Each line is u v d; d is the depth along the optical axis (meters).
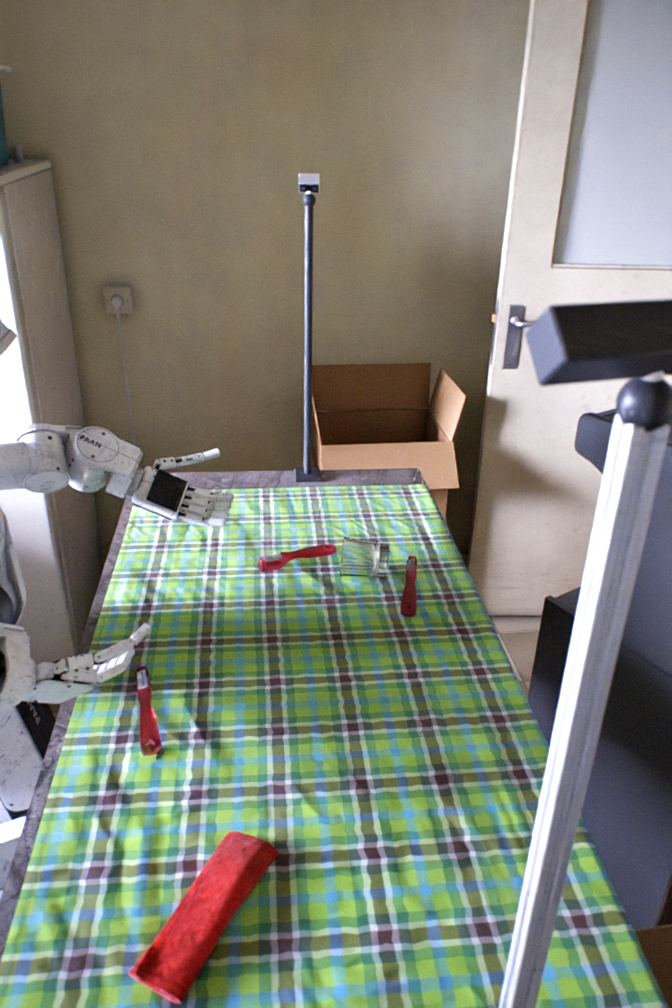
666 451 1.231
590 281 2.236
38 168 2.052
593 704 0.456
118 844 0.938
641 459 0.388
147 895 0.879
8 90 2.129
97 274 2.376
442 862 0.927
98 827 0.960
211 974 0.801
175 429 2.632
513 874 0.915
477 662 1.264
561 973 0.811
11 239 1.799
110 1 2.067
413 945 0.834
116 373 2.521
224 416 2.633
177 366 2.535
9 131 2.174
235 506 1.731
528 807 1.004
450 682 1.219
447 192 2.395
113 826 0.962
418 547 1.590
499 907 0.877
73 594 2.289
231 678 1.214
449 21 2.187
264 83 2.199
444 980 0.801
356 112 2.262
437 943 0.837
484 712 1.160
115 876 0.900
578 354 0.335
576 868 0.924
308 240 1.622
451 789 1.027
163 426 2.622
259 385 2.599
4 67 1.873
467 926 0.855
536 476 2.514
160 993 0.780
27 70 2.114
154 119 2.206
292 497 1.778
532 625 2.723
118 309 2.370
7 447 1.294
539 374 0.354
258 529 1.641
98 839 0.944
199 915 0.838
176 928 0.826
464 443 2.792
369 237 2.427
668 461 1.233
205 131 2.236
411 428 2.647
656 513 1.275
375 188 2.363
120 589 1.427
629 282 2.242
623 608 0.424
